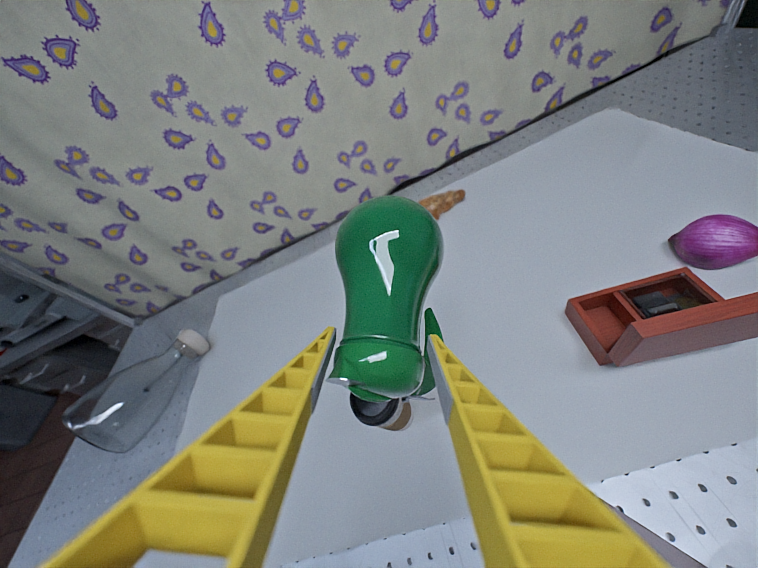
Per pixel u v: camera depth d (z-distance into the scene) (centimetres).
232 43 50.1
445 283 50.3
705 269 34.7
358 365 13.8
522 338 38.9
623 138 53.9
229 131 59.4
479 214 57.5
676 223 39.7
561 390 33.3
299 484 39.2
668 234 39.3
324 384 47.7
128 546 6.2
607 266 40.1
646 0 56.8
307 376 11.4
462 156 80.7
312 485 38.4
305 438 43.1
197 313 80.7
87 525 50.1
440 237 18.3
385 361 13.6
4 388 230.9
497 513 6.5
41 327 119.9
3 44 44.7
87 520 50.8
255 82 54.8
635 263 38.7
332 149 67.0
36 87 48.8
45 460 209.3
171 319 85.0
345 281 17.8
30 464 214.2
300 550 34.2
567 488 7.3
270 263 80.9
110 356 143.5
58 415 241.8
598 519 6.8
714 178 41.4
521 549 6.2
